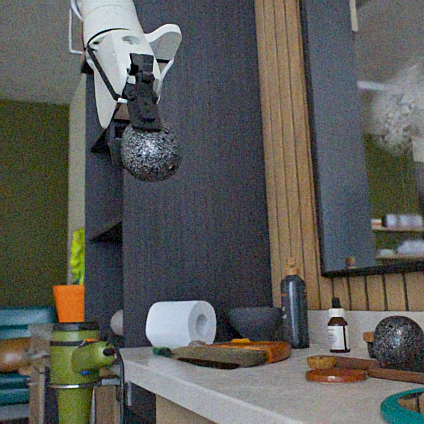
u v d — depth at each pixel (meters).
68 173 4.696
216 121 1.350
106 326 1.622
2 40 3.610
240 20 1.438
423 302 0.859
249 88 1.405
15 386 3.542
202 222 1.281
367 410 0.458
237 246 1.302
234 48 1.414
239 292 1.279
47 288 4.442
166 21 1.357
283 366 0.764
